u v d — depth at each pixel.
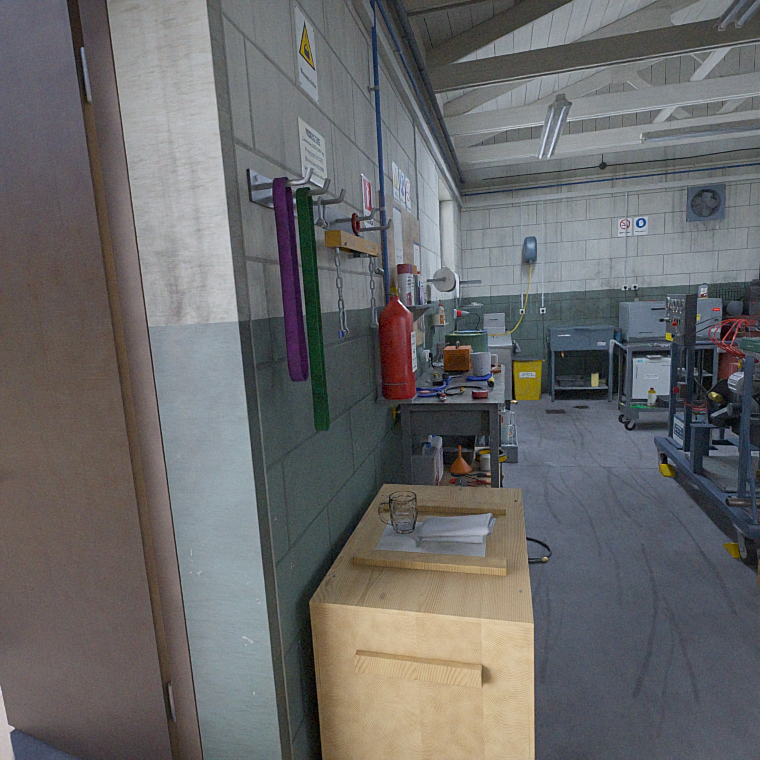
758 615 2.110
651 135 4.766
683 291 6.309
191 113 1.046
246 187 1.143
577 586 2.390
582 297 6.602
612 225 6.377
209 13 1.007
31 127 1.204
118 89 1.076
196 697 1.308
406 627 1.272
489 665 1.234
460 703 1.271
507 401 4.916
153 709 1.393
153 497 1.234
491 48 4.376
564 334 6.186
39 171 1.218
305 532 1.448
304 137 1.473
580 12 4.308
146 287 1.141
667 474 3.684
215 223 1.074
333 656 1.339
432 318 3.831
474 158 6.264
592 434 4.858
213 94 1.028
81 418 1.309
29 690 1.644
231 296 1.093
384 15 2.347
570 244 6.531
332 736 1.384
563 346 6.212
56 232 1.230
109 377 1.240
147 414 1.198
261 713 1.265
